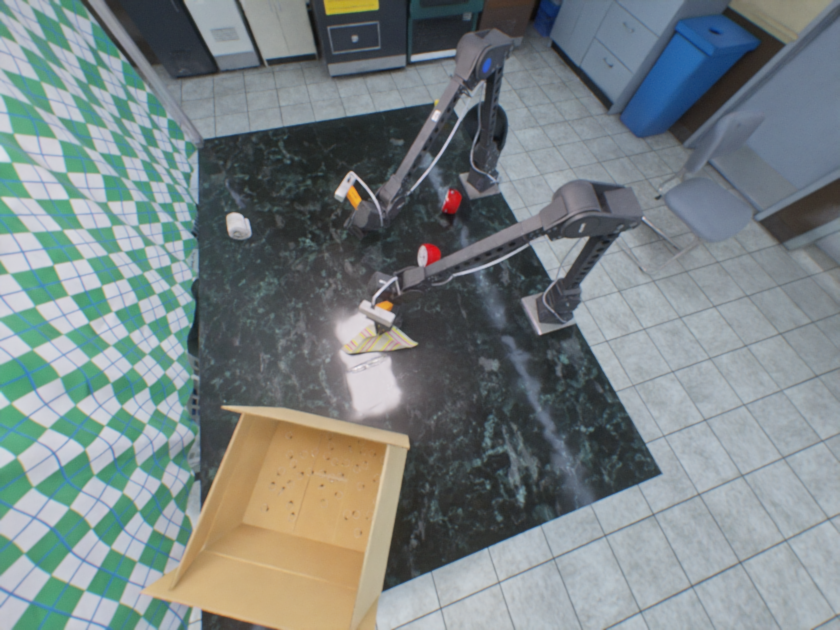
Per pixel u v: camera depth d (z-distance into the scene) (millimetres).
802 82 1971
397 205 810
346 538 680
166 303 799
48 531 428
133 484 577
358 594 433
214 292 941
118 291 659
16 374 443
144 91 968
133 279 705
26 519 410
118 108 843
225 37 2642
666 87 2339
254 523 690
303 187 1142
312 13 2830
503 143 1663
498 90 772
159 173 918
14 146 536
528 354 890
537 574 1348
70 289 564
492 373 862
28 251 500
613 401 840
